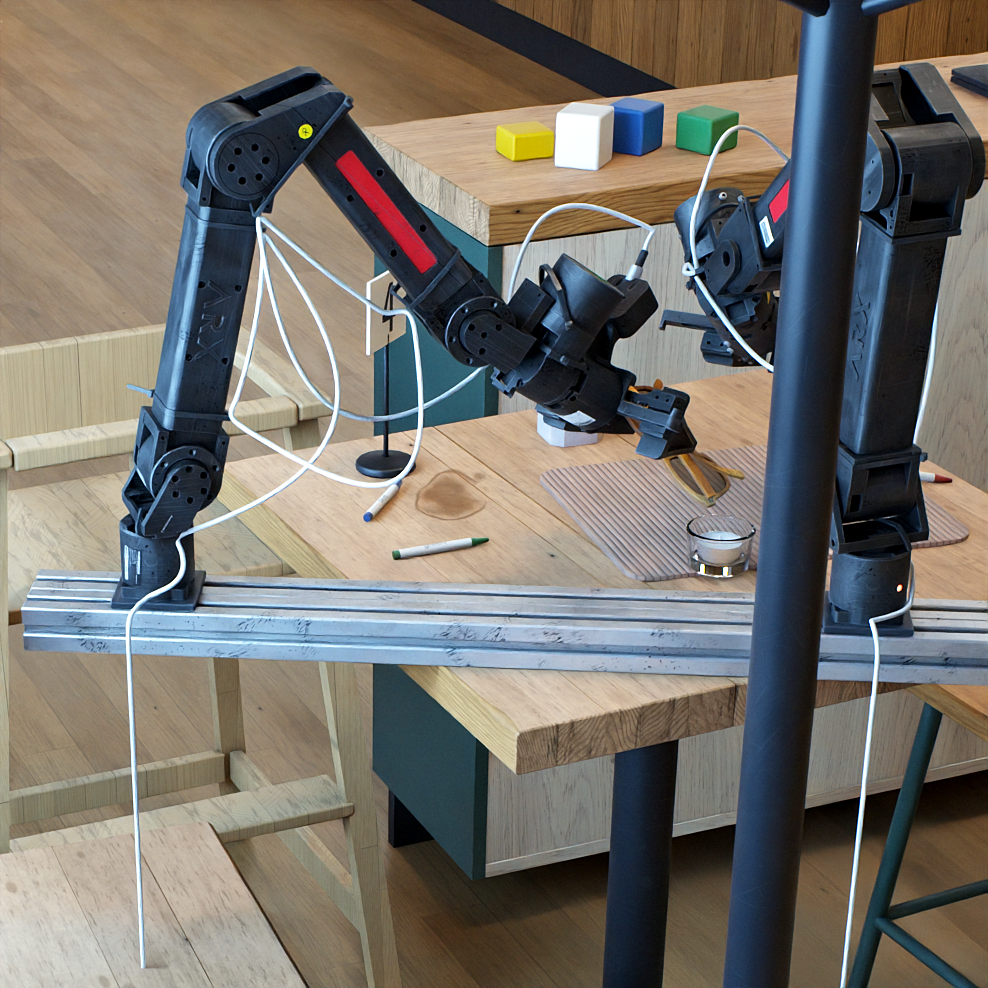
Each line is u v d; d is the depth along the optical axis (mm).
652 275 2888
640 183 2838
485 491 2521
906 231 1980
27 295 5356
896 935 2941
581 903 3280
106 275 5457
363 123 6437
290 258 5532
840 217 1648
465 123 3059
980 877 3316
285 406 2702
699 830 3268
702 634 2154
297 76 2084
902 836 2912
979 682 2146
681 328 2931
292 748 3648
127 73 6904
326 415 2723
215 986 2304
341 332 5126
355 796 2926
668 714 2146
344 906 3069
